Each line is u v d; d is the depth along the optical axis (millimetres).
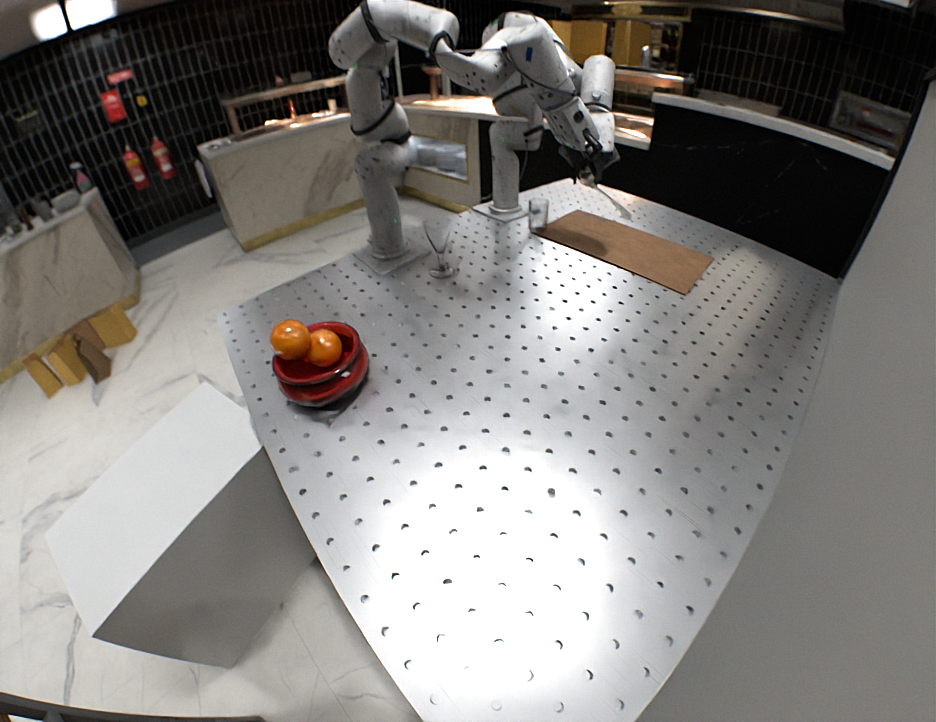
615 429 608
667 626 377
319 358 688
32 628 752
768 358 715
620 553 454
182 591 656
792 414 599
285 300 946
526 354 754
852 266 879
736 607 322
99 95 2396
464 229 1218
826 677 128
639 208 1357
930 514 132
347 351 767
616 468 553
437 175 3164
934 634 79
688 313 841
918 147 500
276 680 825
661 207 1374
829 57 2250
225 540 759
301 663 870
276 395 691
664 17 2793
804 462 436
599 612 400
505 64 546
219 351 1944
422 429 625
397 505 523
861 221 1099
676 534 465
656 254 1057
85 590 511
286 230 3091
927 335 241
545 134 2133
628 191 1923
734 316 829
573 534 480
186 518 664
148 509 671
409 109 2945
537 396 671
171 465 762
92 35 2033
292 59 3550
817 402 553
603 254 1056
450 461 577
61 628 792
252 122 3666
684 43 2920
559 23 1947
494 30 846
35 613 798
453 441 605
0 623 713
